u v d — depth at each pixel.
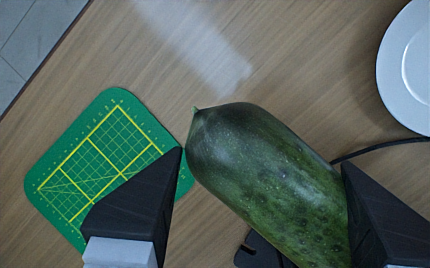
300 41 0.276
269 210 0.146
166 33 0.292
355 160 0.293
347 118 0.285
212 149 0.143
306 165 0.147
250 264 0.324
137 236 0.110
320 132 0.292
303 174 0.145
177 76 0.300
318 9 0.268
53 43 1.111
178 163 0.156
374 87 0.276
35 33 1.112
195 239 0.338
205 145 0.145
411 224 0.120
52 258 0.373
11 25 1.119
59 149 0.335
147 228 0.111
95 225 0.111
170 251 0.346
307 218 0.143
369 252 0.121
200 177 0.152
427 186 0.288
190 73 0.297
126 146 0.322
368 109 0.281
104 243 0.110
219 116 0.150
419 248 0.109
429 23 0.251
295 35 0.275
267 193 0.143
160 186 0.132
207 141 0.145
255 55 0.284
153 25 0.292
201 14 0.283
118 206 0.120
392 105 0.260
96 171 0.334
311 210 0.143
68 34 0.306
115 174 0.331
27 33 1.117
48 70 0.318
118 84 0.310
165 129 0.312
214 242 0.335
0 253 0.383
